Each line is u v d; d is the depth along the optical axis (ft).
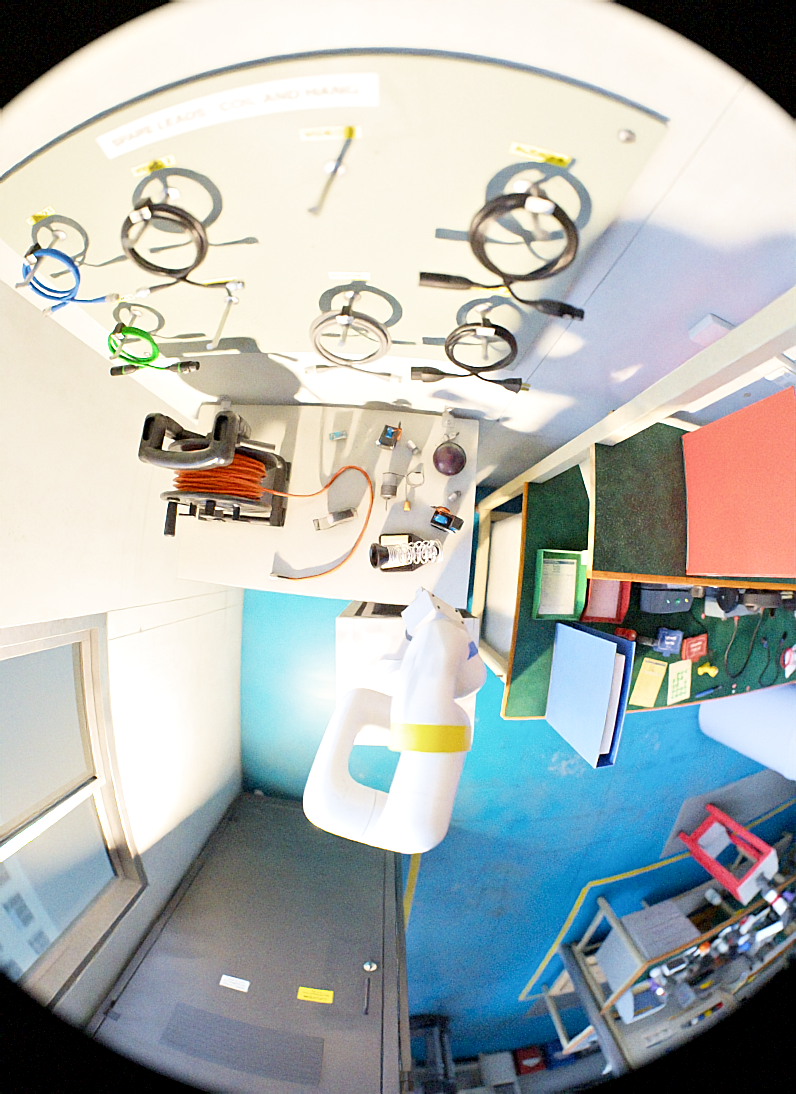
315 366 1.871
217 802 4.385
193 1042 0.747
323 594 2.938
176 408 3.178
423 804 1.235
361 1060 0.950
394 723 1.426
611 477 2.133
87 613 2.230
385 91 0.516
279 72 0.423
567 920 5.244
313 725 5.501
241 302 1.566
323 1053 0.990
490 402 2.728
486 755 5.493
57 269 1.015
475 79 0.447
